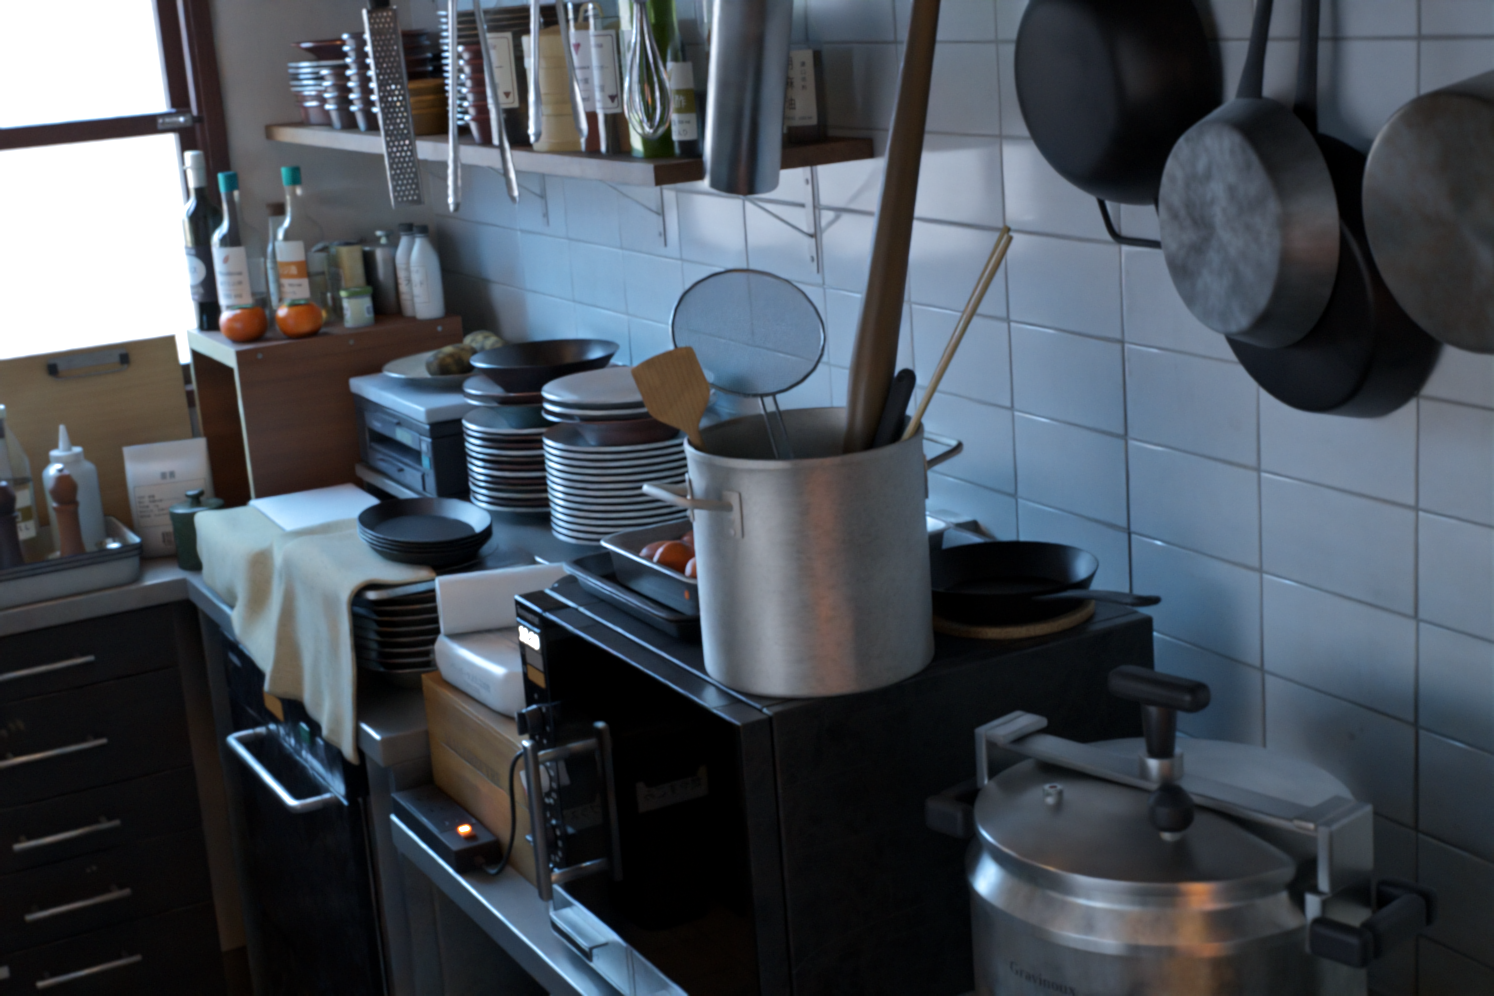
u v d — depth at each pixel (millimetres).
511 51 2766
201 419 3737
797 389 2797
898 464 1803
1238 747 1724
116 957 3584
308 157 3772
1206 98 1954
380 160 3835
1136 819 1579
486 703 2514
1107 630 1950
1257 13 1816
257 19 3686
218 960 3672
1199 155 1842
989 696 1899
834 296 2667
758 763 1795
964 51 2323
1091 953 1526
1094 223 2176
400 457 3358
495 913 2379
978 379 2416
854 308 2629
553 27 2687
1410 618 1882
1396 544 1879
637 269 3165
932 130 2406
